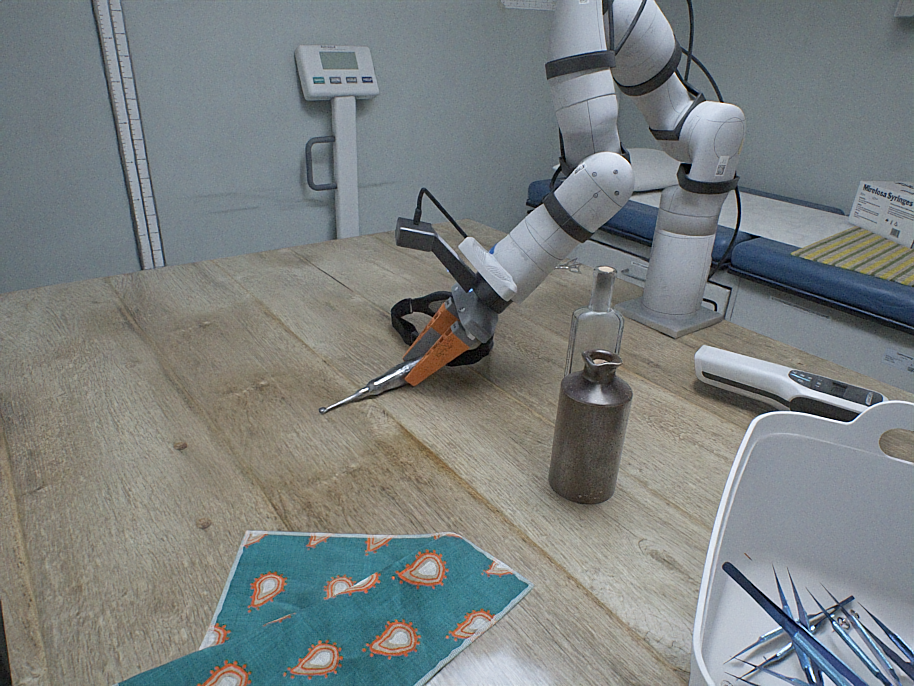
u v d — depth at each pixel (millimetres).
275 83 1842
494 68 2263
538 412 806
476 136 2329
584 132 739
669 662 493
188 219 1843
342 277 1202
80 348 910
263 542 587
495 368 906
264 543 585
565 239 759
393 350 943
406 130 2150
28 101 1524
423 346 872
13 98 1505
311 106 1929
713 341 1015
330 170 2044
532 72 2368
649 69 835
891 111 1922
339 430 754
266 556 571
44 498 629
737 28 2231
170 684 448
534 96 2416
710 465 721
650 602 544
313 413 784
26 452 693
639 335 1024
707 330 1052
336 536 597
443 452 723
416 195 2272
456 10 2092
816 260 1551
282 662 468
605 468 635
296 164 1970
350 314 1052
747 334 1044
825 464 496
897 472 475
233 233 1936
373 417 781
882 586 504
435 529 612
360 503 641
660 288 1040
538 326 1040
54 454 692
